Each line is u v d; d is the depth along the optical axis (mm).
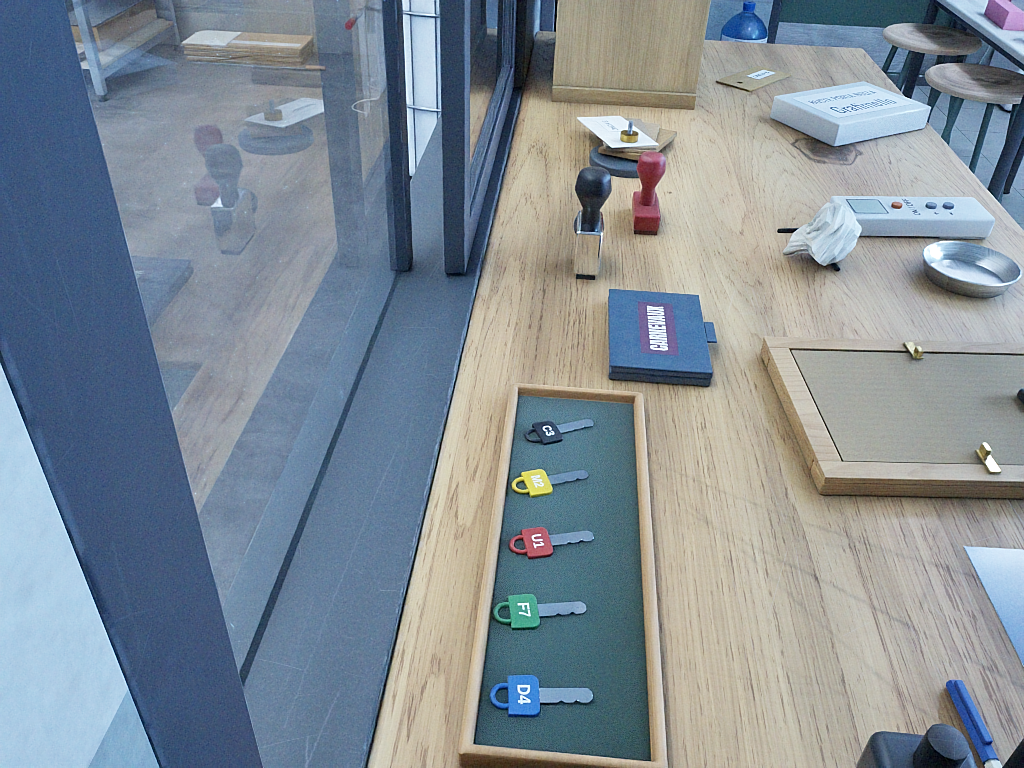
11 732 129
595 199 764
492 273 810
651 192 882
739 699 451
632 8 1138
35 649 134
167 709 185
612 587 501
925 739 294
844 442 599
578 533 532
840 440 601
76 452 141
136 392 160
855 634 487
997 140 3857
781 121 1165
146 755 176
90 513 147
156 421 169
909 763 303
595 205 772
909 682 463
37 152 125
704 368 669
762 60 1409
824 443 596
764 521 557
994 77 2516
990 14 2578
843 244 816
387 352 691
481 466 592
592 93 1200
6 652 127
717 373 690
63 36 129
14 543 127
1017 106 2455
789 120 1152
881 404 636
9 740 129
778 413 650
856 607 503
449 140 716
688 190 978
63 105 131
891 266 845
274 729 424
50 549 136
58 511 138
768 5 4313
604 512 550
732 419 642
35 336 128
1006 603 508
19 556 128
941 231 891
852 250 871
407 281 783
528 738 423
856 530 553
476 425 628
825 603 505
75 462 141
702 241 877
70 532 143
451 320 732
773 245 874
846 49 1479
